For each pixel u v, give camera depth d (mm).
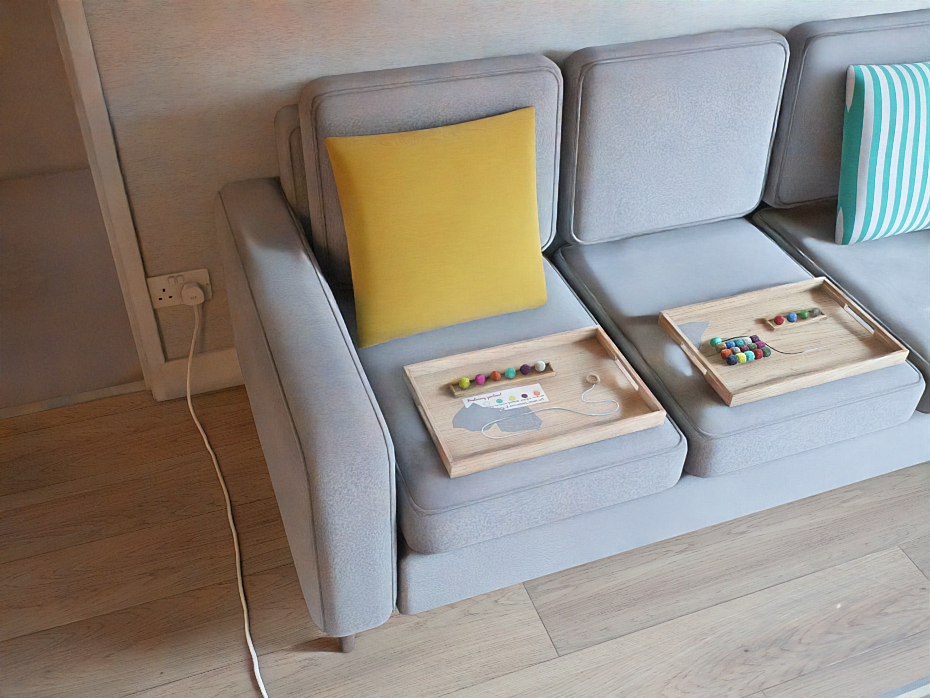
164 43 1732
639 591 1867
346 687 1679
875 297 1938
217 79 1810
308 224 1861
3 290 2559
